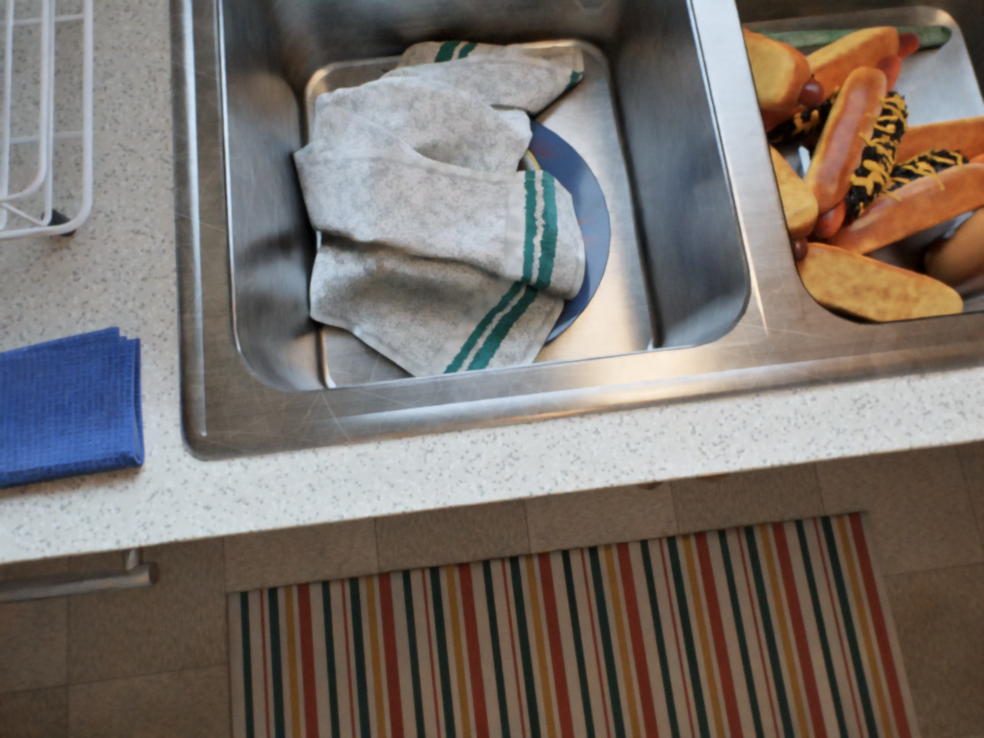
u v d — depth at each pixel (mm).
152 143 477
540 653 1261
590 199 658
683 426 440
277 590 1279
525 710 1240
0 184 469
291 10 625
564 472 432
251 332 477
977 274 606
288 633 1263
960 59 717
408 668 1253
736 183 474
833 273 592
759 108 490
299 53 668
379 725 1232
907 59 718
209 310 449
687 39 515
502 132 597
